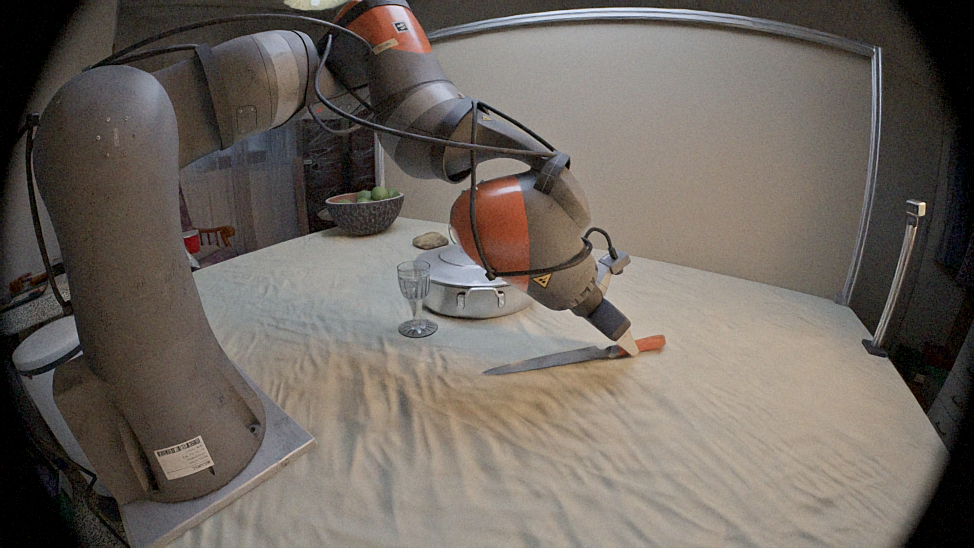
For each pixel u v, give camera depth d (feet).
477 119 1.393
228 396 1.096
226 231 7.397
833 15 3.674
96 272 0.566
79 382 0.600
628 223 3.587
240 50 0.938
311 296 2.592
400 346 2.004
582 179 3.706
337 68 1.505
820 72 2.002
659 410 1.478
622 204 3.561
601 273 1.702
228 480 0.924
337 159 10.594
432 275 2.335
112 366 0.663
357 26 1.345
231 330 2.023
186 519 0.720
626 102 3.194
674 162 3.140
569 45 3.270
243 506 0.891
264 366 1.706
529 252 1.350
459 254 2.533
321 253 3.608
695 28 2.546
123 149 0.548
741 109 2.603
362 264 3.290
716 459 1.148
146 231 0.683
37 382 1.433
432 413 1.499
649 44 2.852
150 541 0.579
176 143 0.778
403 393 1.618
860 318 4.892
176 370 0.848
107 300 0.613
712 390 1.569
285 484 1.033
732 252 3.069
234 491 0.902
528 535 0.939
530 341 2.087
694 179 3.083
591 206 3.747
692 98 2.832
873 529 0.570
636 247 3.615
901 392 1.167
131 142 0.567
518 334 2.162
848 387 1.362
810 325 2.110
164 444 0.770
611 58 3.105
